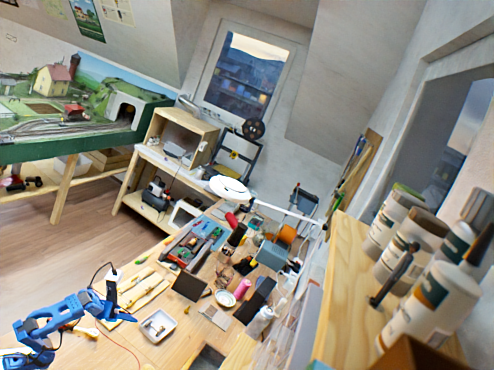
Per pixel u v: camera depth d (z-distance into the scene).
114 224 2.914
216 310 1.126
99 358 0.824
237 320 1.097
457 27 0.617
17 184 2.415
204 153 2.768
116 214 3.070
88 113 2.939
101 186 3.528
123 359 0.839
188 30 2.843
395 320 0.182
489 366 0.141
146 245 2.740
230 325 1.065
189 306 1.076
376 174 1.107
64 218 2.774
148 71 3.373
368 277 0.295
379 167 1.099
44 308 0.666
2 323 1.607
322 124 2.164
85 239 2.585
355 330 0.208
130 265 1.275
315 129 2.249
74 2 3.388
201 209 2.667
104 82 3.338
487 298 0.194
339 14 1.541
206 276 1.324
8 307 1.727
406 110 1.025
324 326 0.214
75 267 2.239
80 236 2.603
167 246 1.370
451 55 0.721
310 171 2.438
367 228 0.440
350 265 0.314
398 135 1.048
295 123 2.370
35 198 2.924
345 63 1.710
